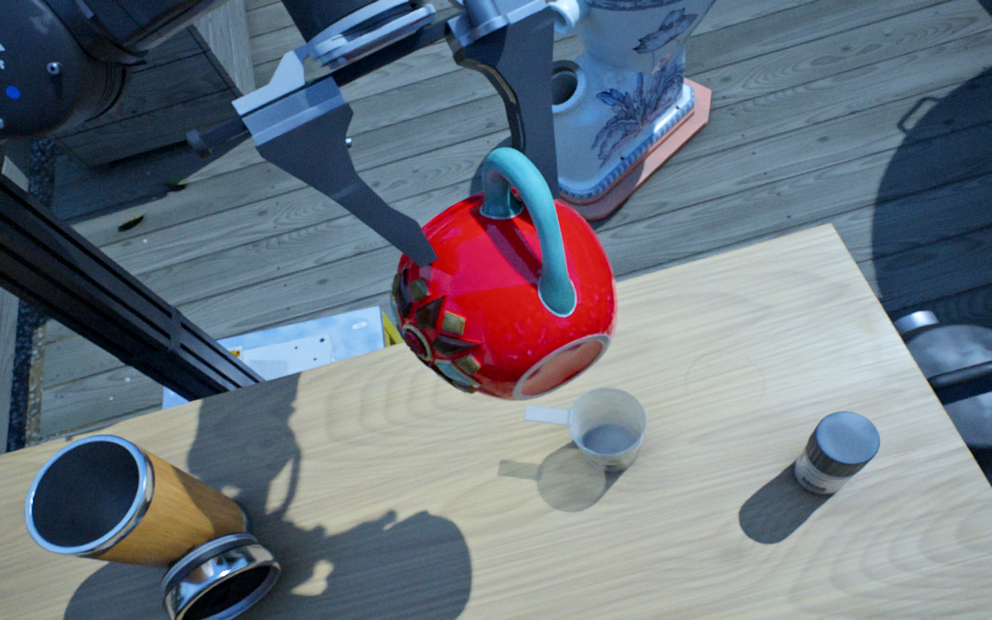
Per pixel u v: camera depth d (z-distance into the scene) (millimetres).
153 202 2054
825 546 573
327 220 1925
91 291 724
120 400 1769
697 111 1863
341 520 645
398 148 1999
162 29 496
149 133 2040
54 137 1982
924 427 602
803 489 595
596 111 1592
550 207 312
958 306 1540
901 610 544
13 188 651
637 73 1620
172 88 1930
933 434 598
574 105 1549
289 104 301
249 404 714
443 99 2055
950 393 828
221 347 966
